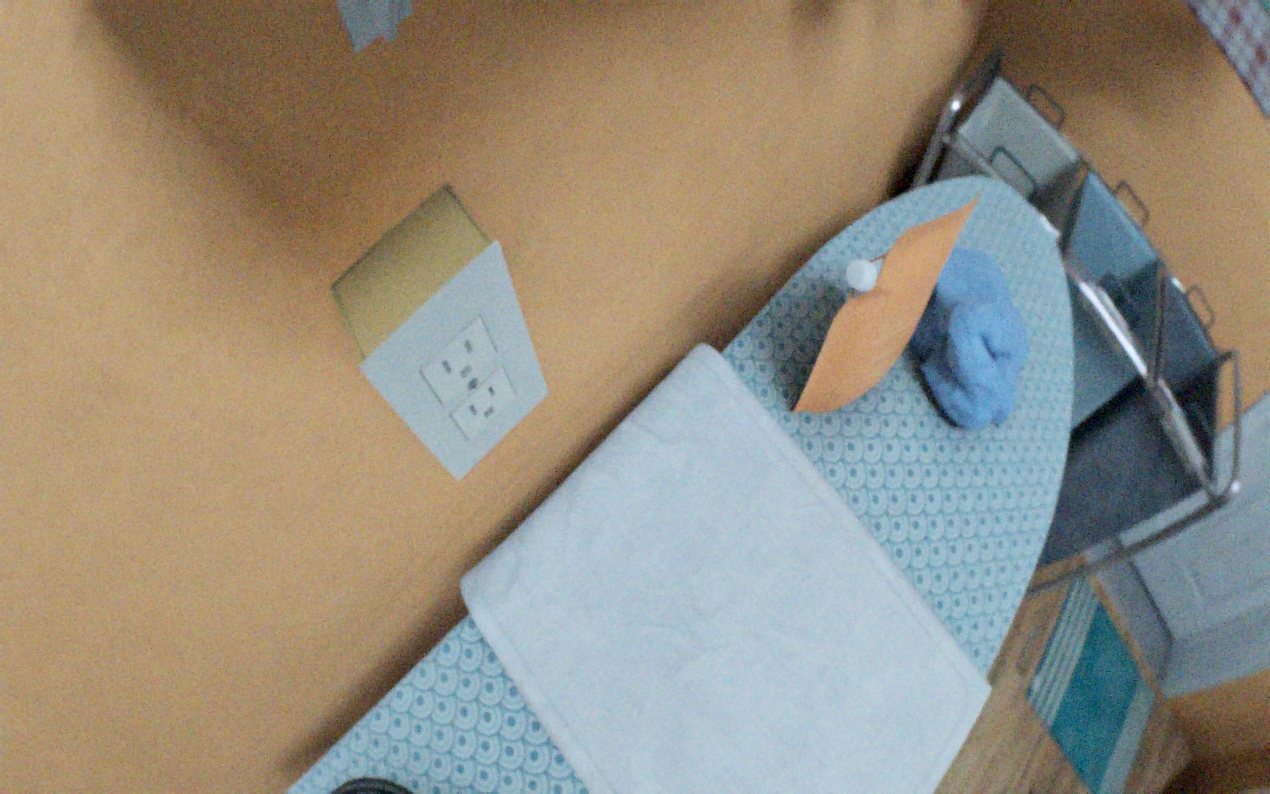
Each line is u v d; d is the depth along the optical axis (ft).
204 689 0.797
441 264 0.634
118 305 0.350
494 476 1.376
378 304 0.613
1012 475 1.353
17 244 0.180
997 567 1.245
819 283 1.637
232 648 0.831
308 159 0.496
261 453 0.675
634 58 0.816
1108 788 2.792
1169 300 2.010
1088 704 3.251
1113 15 1.650
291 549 0.856
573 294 1.143
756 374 1.511
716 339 2.134
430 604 1.553
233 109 0.377
